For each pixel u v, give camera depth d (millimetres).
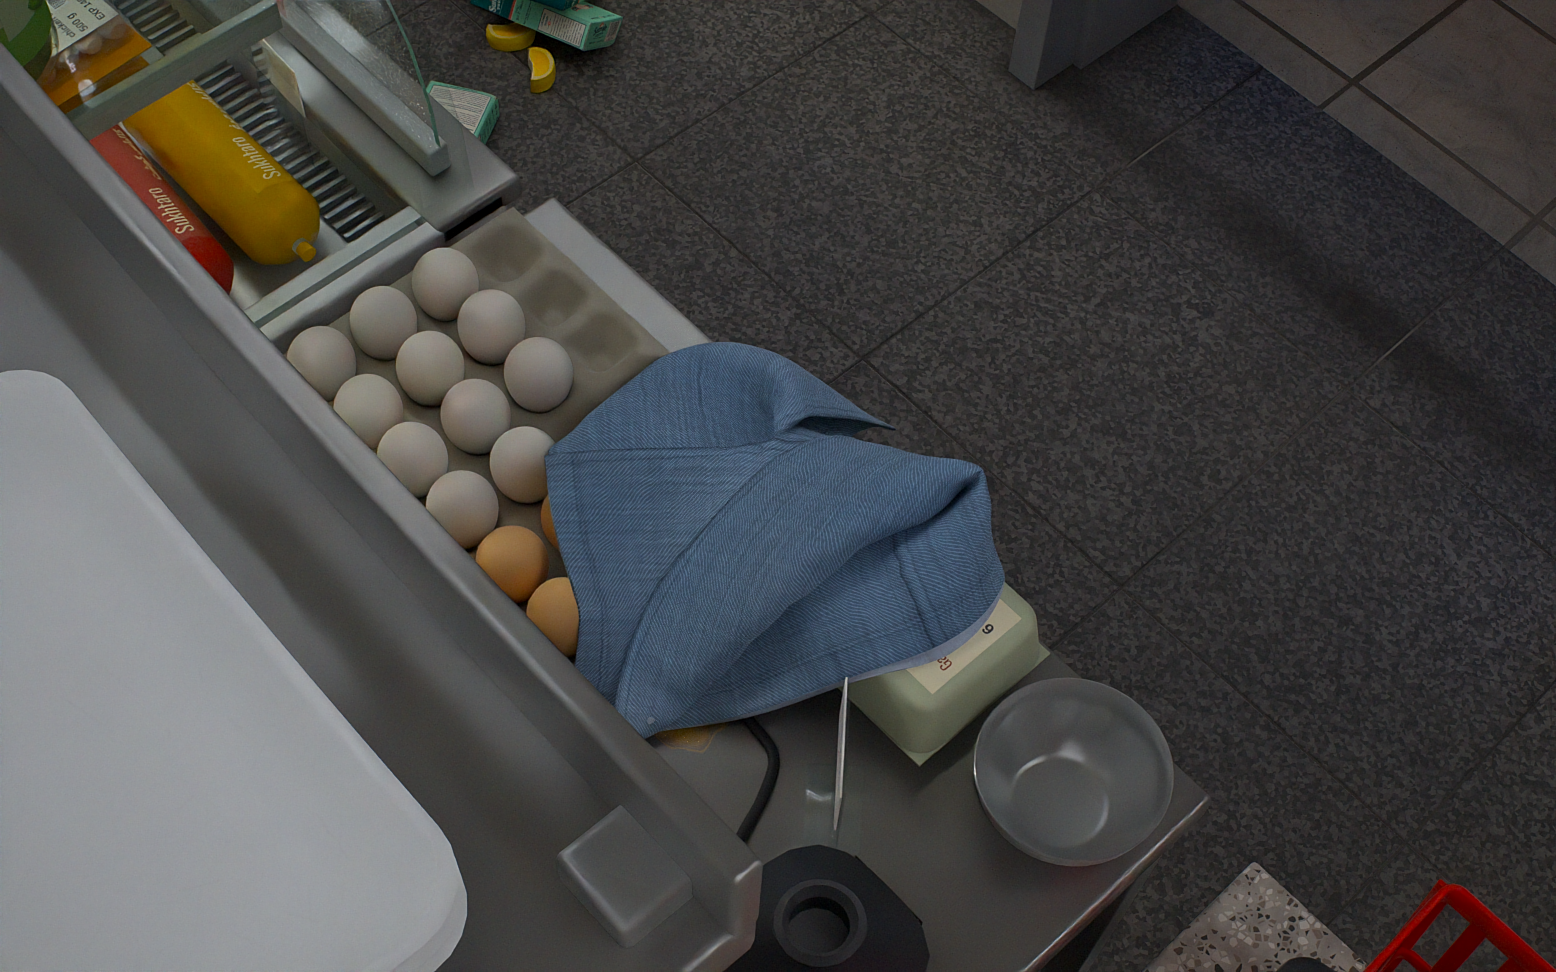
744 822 1028
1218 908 1081
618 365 1170
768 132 2321
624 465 1078
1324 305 2213
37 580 415
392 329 1142
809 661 1028
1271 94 2397
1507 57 2462
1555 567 2030
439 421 1137
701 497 1083
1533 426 2132
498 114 2305
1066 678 1033
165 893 378
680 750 1057
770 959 890
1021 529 2030
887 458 1050
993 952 1001
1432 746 1909
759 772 1052
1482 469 2097
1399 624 1985
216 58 1070
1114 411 2117
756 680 1051
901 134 2328
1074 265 2228
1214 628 1974
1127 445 2093
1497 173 2345
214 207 1277
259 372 430
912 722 1011
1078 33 2356
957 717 1024
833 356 2142
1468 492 2079
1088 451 2087
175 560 405
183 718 399
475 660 430
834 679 1019
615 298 1225
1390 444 2110
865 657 1012
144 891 378
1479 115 2399
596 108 2332
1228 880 1823
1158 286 2216
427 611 440
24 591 414
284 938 374
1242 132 2358
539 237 1214
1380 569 2021
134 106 1049
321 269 1248
